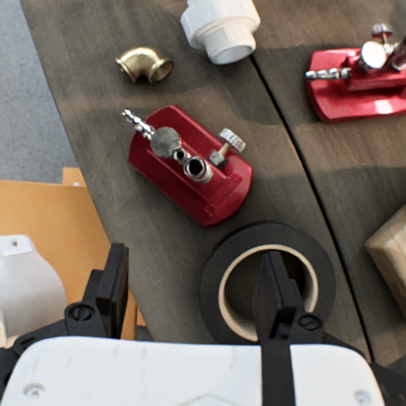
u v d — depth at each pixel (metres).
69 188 0.559
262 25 0.374
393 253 0.279
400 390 0.100
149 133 0.332
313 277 0.304
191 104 0.382
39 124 1.287
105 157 0.396
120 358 0.096
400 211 0.320
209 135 0.358
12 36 1.337
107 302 0.138
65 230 0.556
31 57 1.313
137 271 0.382
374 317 0.331
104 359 0.096
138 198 0.386
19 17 1.338
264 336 0.148
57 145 1.269
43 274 0.532
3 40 1.344
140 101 0.392
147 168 0.367
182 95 0.385
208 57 0.382
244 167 0.350
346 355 0.095
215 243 0.369
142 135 0.370
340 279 0.342
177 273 0.374
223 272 0.319
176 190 0.360
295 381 0.087
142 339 1.173
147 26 0.397
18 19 1.339
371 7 0.351
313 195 0.354
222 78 0.378
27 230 0.568
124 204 0.389
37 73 1.303
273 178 0.363
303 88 0.362
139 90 0.393
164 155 0.292
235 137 0.313
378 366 0.112
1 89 1.329
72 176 1.238
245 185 0.349
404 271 0.276
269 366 0.091
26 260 0.525
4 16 1.353
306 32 0.364
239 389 0.086
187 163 0.250
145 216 0.384
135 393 0.085
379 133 0.344
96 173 0.396
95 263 0.544
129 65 0.370
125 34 0.401
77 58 0.409
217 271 0.320
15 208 0.574
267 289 0.154
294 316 0.140
